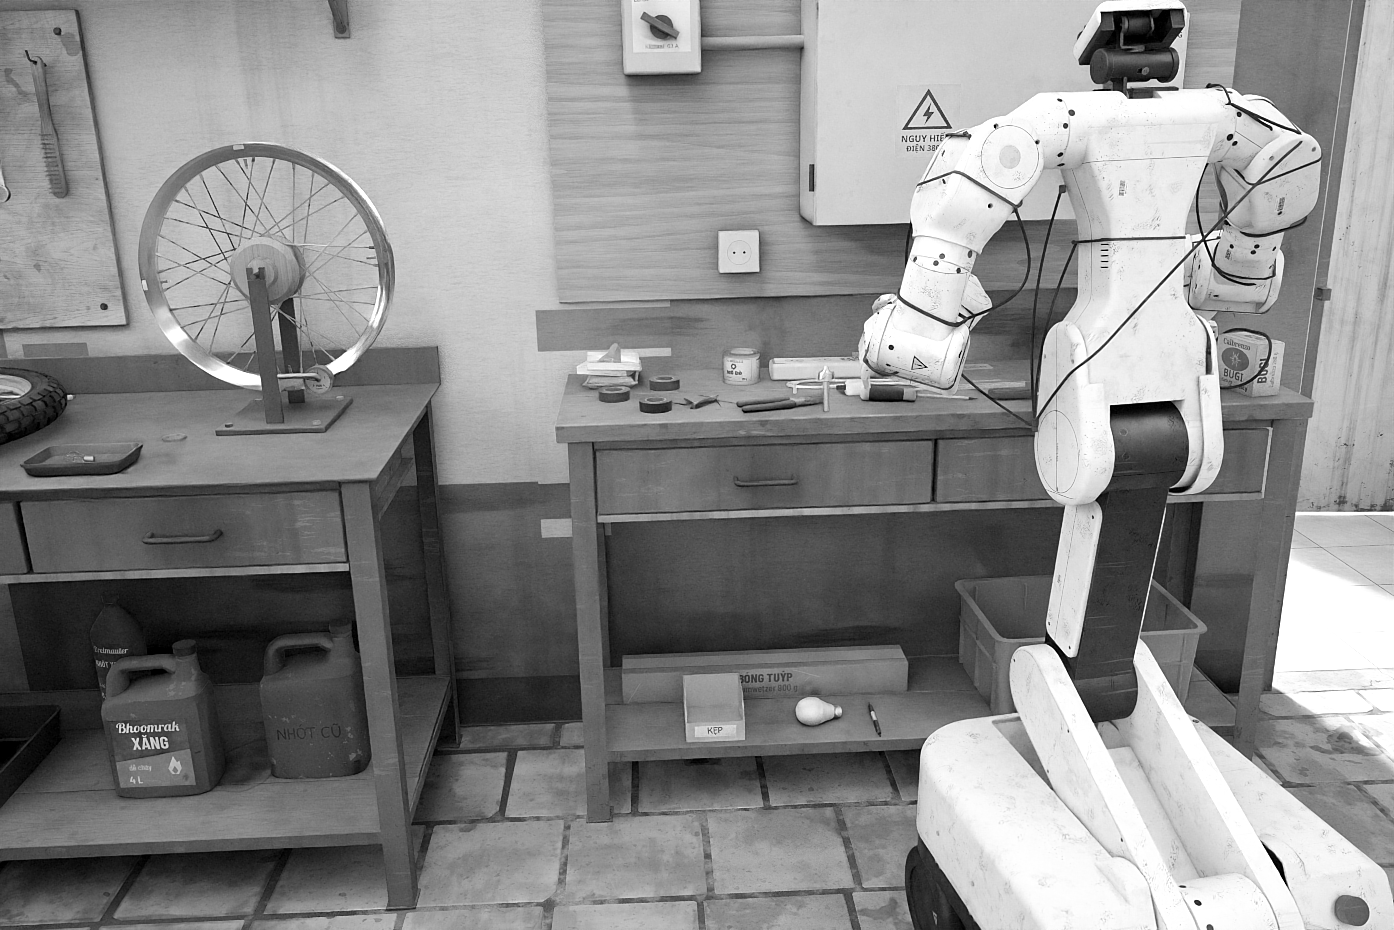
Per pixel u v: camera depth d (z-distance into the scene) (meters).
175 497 1.951
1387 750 2.642
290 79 2.392
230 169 2.439
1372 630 3.208
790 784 2.561
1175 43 2.397
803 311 2.575
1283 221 1.757
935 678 2.666
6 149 2.392
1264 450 2.266
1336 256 3.792
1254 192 1.703
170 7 2.344
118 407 2.405
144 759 2.248
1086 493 1.685
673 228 2.493
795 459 2.232
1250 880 1.635
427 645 2.770
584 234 2.489
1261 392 2.249
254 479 1.931
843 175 2.259
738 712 2.532
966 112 2.234
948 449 2.239
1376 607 3.345
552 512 2.687
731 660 2.617
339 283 2.516
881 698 2.585
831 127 2.232
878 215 2.284
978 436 2.237
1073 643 1.840
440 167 2.455
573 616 2.764
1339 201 3.741
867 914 2.156
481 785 2.584
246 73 2.386
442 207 2.479
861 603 2.785
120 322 2.503
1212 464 1.700
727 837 2.386
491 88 2.413
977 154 1.557
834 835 2.385
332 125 2.422
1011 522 2.740
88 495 1.945
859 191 2.269
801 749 2.418
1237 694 2.897
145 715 2.222
